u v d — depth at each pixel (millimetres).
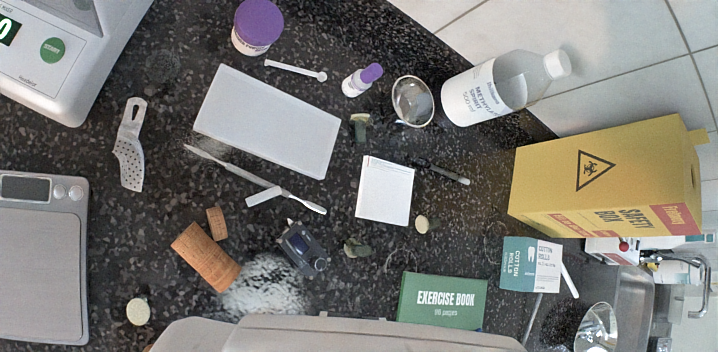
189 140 327
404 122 427
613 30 330
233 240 336
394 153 455
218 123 330
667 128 369
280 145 361
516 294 550
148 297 286
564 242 651
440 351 59
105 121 286
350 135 424
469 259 501
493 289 521
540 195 516
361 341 59
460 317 470
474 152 537
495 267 529
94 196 273
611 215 429
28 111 245
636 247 676
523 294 561
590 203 437
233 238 337
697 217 371
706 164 475
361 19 440
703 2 241
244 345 56
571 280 635
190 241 287
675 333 1713
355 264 403
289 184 376
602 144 451
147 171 302
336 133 397
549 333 593
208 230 325
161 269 296
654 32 306
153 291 289
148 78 311
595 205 429
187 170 322
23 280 215
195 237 290
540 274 519
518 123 563
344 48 437
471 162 530
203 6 348
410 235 450
